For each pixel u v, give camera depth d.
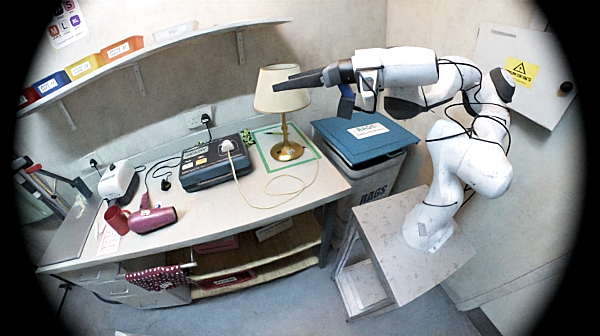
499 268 0.536
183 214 0.572
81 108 0.490
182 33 0.466
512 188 0.484
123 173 0.586
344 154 0.846
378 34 0.934
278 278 1.193
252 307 1.009
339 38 0.883
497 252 0.559
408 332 0.762
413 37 0.778
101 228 0.474
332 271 1.102
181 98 0.761
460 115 0.699
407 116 0.391
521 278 0.404
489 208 0.616
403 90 0.364
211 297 1.037
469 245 0.450
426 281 0.401
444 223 0.409
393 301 0.395
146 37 0.508
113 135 0.660
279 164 0.768
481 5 0.363
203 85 0.777
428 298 0.915
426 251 0.476
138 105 0.663
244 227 0.557
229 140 0.760
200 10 0.552
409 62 0.270
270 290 1.118
